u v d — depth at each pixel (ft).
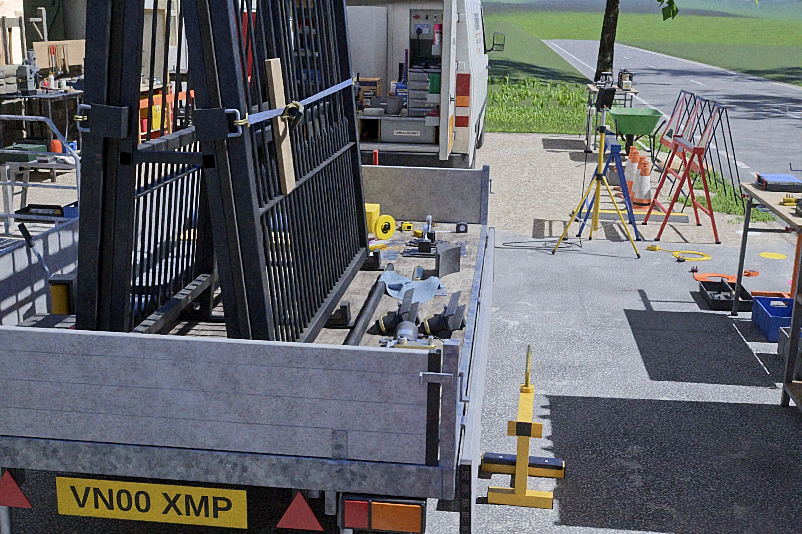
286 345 7.788
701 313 18.904
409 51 28.775
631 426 13.565
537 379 15.264
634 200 28.892
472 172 17.064
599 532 10.738
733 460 12.573
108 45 8.021
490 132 48.222
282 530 10.646
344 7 13.110
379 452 7.934
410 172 17.192
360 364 7.754
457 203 17.238
